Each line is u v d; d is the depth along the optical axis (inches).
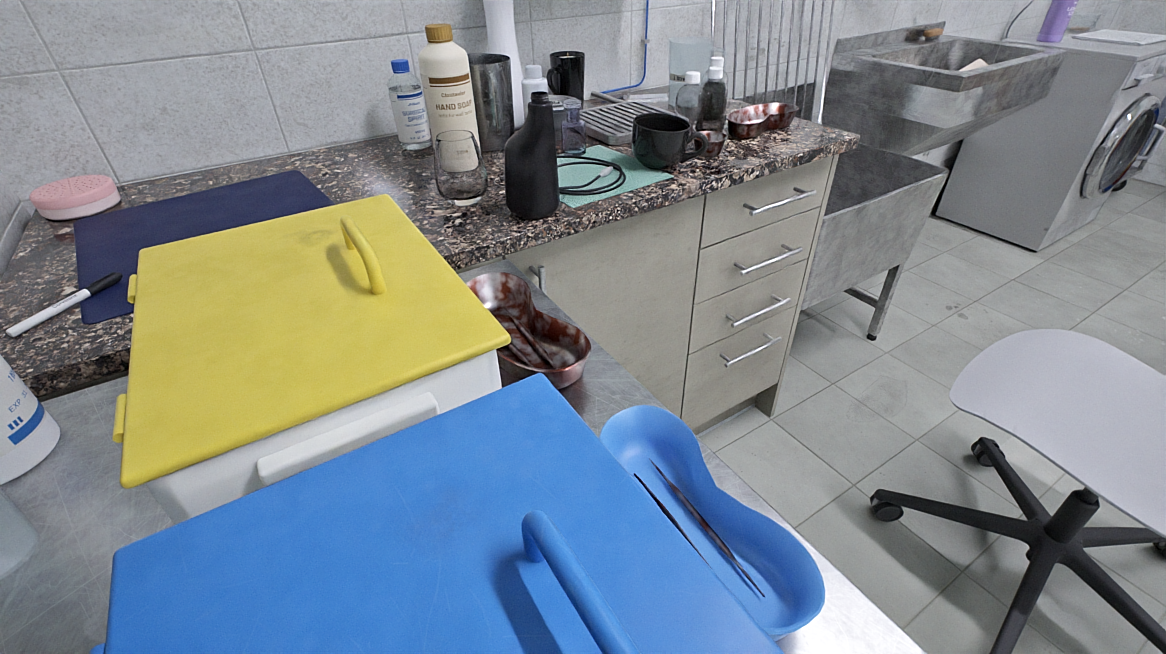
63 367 23.61
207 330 15.80
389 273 18.24
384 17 45.07
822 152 45.29
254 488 13.39
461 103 38.41
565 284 39.07
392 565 9.83
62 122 37.73
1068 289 90.71
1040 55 72.09
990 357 47.24
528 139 31.94
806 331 82.72
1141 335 80.41
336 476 11.46
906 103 70.25
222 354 14.88
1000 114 76.28
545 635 8.81
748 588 15.08
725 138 43.16
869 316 85.53
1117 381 44.21
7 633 14.51
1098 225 109.35
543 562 9.82
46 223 35.46
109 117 38.91
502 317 25.83
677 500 17.43
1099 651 45.96
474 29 49.28
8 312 27.05
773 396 66.51
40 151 37.83
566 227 34.67
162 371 14.34
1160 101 90.93
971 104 67.86
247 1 39.91
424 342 15.14
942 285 92.43
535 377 13.88
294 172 42.09
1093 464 37.98
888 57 76.95
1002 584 50.73
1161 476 37.71
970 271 95.91
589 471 11.45
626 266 41.54
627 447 19.05
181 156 42.23
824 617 14.46
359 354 14.77
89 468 18.98
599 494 10.98
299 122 45.40
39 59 35.72
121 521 17.23
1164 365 74.97
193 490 12.55
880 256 66.79
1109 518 56.10
